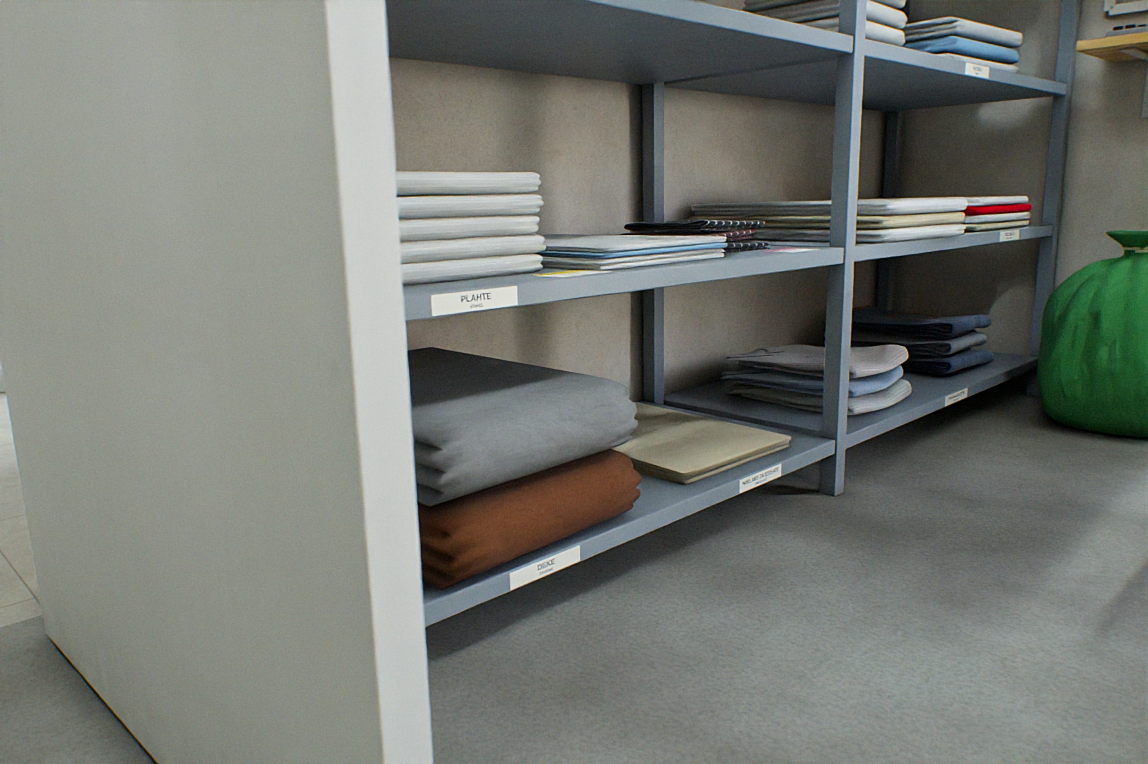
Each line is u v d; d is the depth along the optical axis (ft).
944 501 5.505
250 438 2.025
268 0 1.635
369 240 1.633
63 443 3.218
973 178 8.496
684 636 3.892
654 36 4.378
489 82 5.380
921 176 8.867
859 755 3.041
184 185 2.051
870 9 5.834
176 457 2.396
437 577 3.496
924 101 7.870
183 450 2.348
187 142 1.999
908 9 8.600
